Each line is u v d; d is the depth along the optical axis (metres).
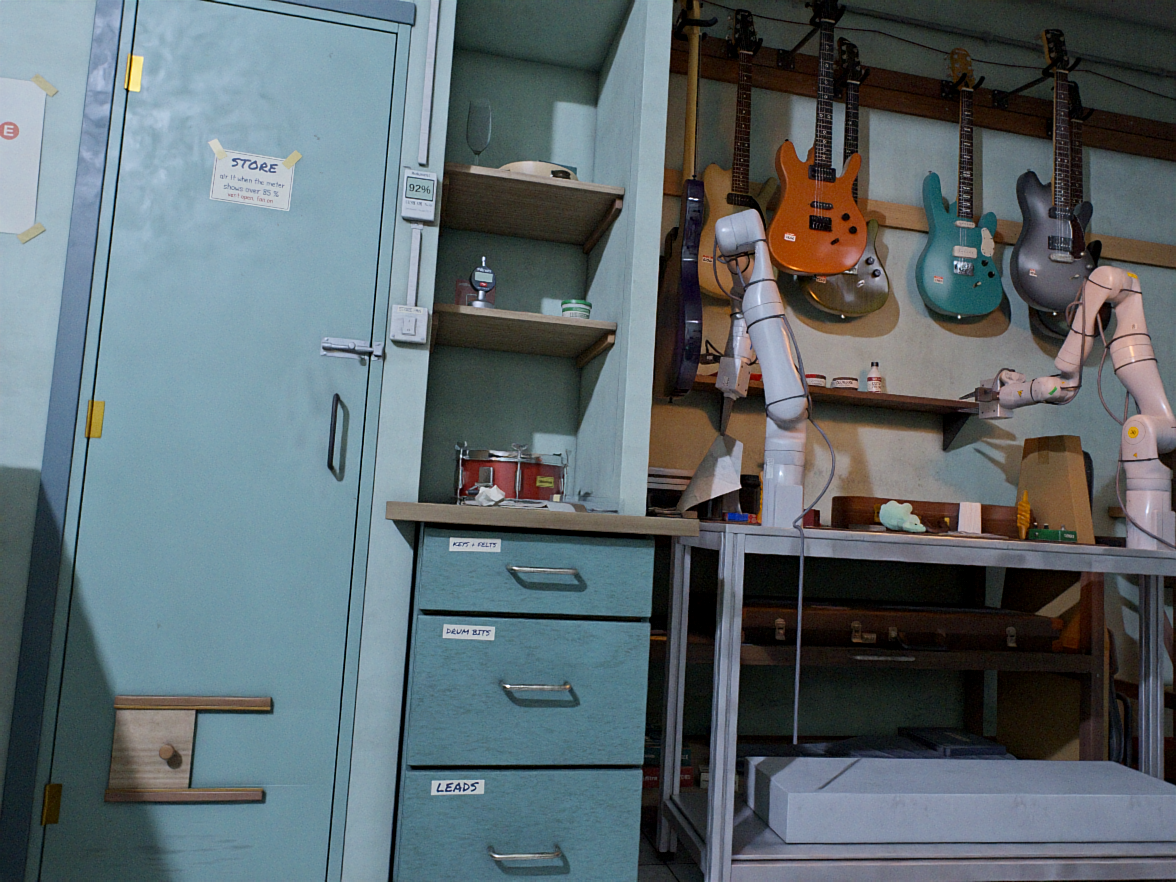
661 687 2.660
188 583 1.571
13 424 1.529
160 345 1.591
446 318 1.886
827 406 2.856
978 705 2.840
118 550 1.549
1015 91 2.984
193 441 1.591
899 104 2.981
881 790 1.759
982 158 3.063
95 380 1.569
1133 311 2.150
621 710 1.423
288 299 1.647
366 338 1.674
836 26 2.972
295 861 1.575
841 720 2.783
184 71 1.636
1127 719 2.501
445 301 2.221
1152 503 1.999
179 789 1.530
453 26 1.762
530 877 1.370
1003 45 3.119
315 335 1.653
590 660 1.418
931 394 2.946
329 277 1.667
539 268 2.283
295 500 1.622
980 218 2.929
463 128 2.266
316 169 1.677
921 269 2.826
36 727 1.493
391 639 1.644
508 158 2.287
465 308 1.829
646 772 2.151
